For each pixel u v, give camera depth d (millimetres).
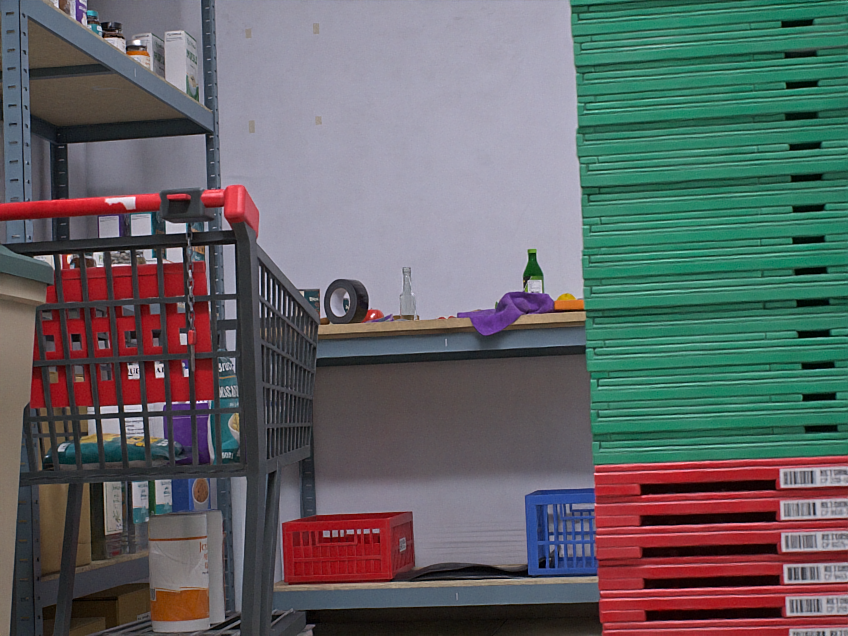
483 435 5083
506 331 4505
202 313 2955
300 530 4626
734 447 1486
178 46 4723
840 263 1482
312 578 4612
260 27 5273
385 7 5216
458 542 5073
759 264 1492
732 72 1508
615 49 1525
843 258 1482
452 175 5149
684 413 1494
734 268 1495
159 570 3230
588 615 4991
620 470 1498
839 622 1462
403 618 5074
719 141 1507
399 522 4748
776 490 1481
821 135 1493
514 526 5050
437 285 5134
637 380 1503
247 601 2905
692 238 1504
